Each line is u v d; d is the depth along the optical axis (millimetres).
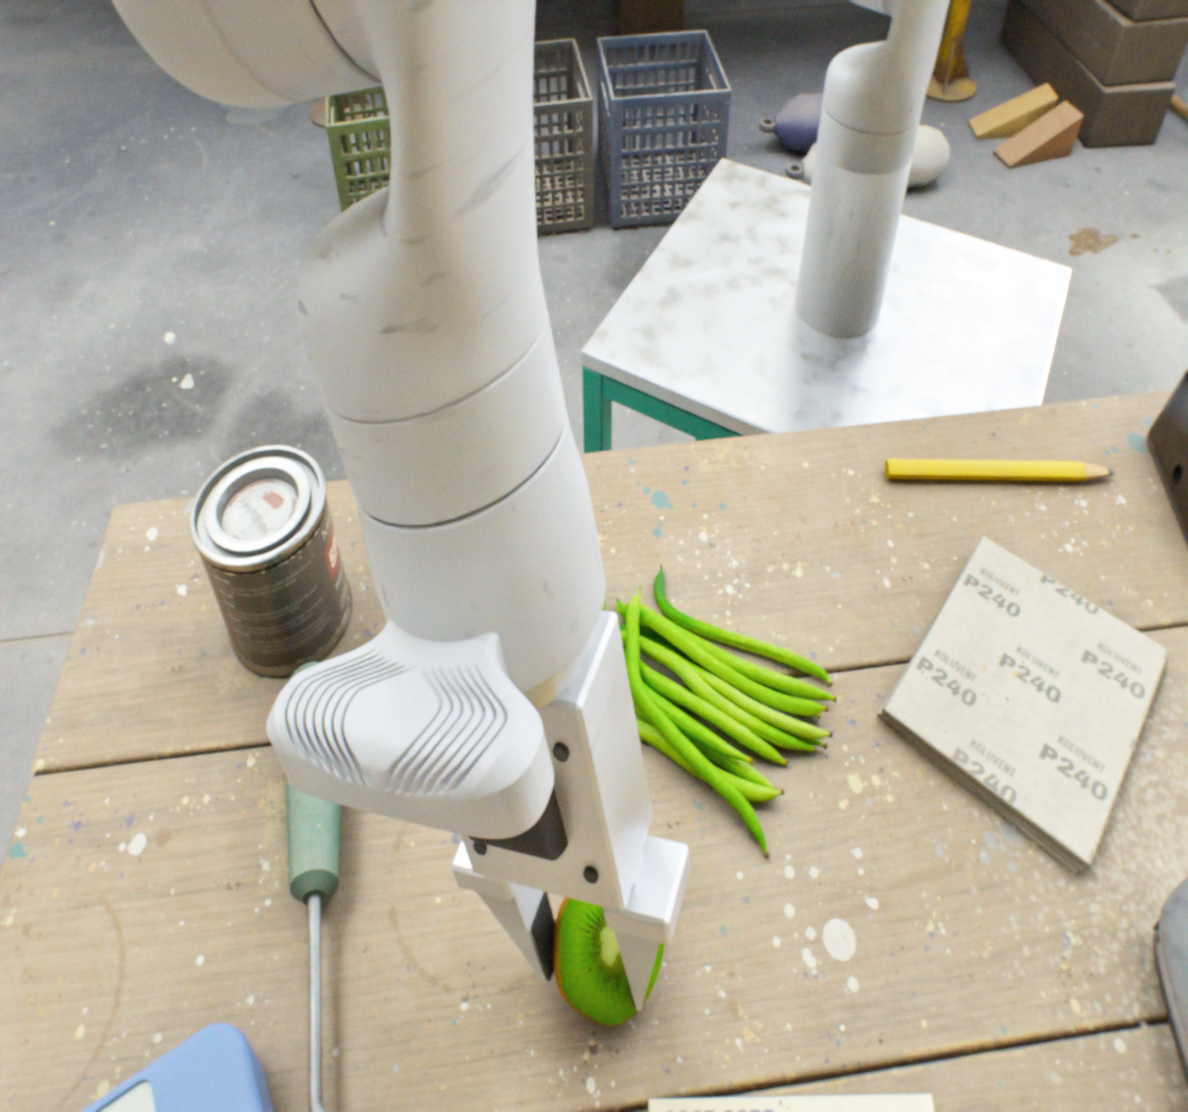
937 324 909
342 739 239
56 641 1707
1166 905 395
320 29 186
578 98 2572
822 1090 379
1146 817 451
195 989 408
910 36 721
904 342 892
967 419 634
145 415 2099
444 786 227
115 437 2054
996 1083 379
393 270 206
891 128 773
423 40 177
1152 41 2639
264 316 2328
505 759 221
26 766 1546
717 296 943
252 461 502
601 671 293
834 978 407
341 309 217
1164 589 539
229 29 190
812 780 466
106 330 2302
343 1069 387
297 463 506
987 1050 391
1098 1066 382
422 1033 395
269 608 478
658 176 2709
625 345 895
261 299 2374
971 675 491
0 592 1782
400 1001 403
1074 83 2846
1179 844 442
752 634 524
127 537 578
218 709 498
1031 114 2804
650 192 2490
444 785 226
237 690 506
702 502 589
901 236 1008
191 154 2863
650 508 586
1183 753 472
